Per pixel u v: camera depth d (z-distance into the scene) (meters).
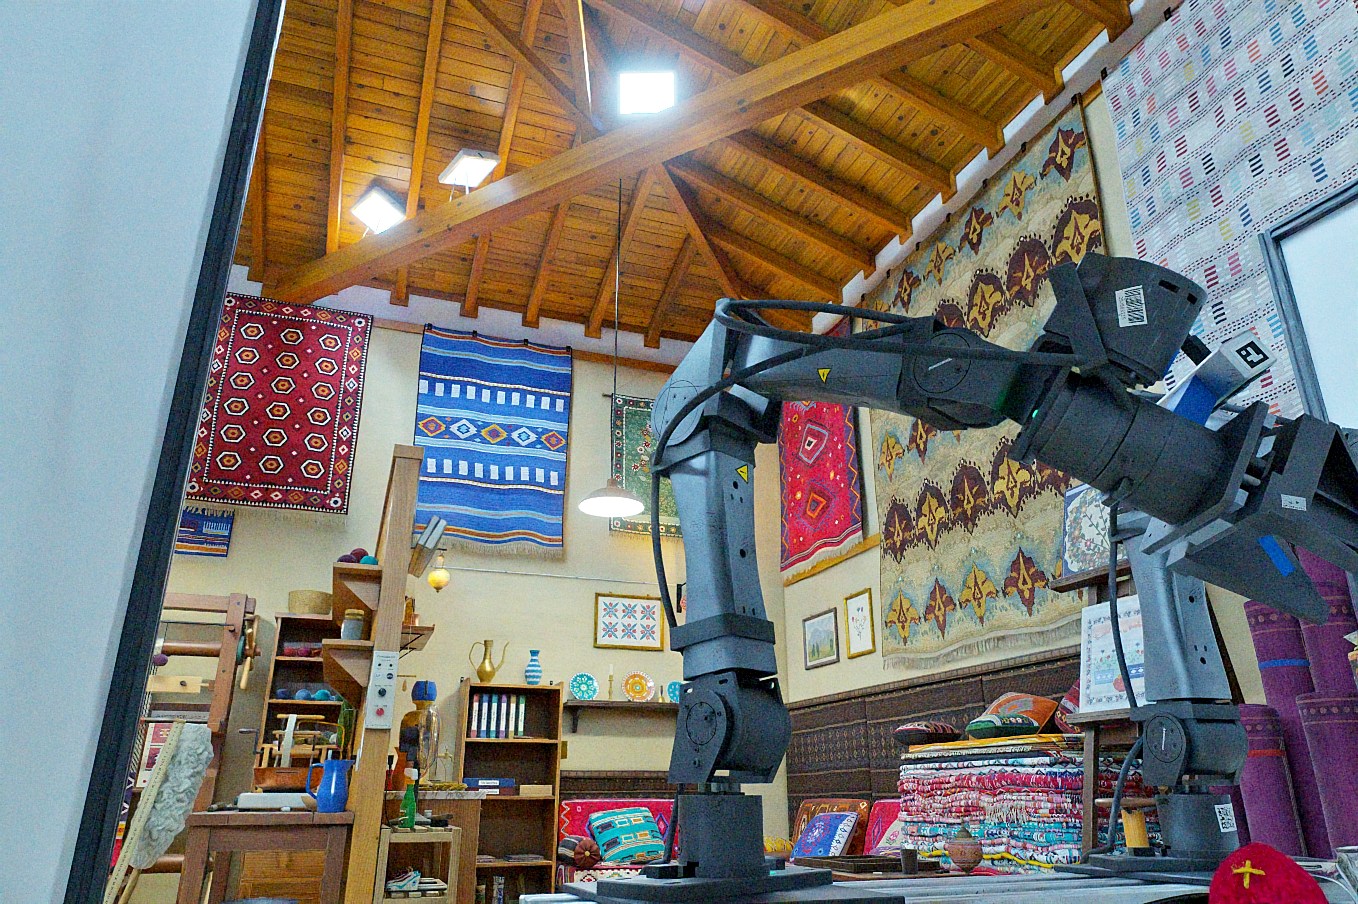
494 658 6.042
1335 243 1.324
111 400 0.508
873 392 0.650
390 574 3.815
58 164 0.364
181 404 0.701
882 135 5.386
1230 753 0.849
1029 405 0.597
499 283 6.790
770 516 7.134
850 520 6.029
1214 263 3.587
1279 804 2.414
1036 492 4.399
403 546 3.872
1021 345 4.591
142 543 0.659
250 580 5.688
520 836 5.718
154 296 0.581
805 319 7.074
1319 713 2.313
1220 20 3.702
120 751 0.613
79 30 0.366
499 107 5.651
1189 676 0.862
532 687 5.735
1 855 0.426
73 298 0.410
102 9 0.391
